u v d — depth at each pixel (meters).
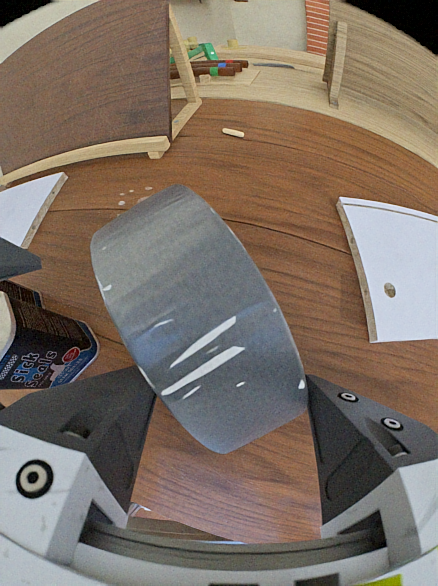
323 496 0.061
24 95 0.137
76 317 0.232
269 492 0.180
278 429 0.185
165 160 0.236
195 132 0.235
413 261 0.157
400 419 0.055
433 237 0.151
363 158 0.188
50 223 0.261
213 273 0.062
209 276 0.062
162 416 0.204
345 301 0.184
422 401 0.159
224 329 0.064
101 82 0.143
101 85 0.148
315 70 0.219
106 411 0.057
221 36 0.521
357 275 0.183
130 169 0.245
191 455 0.196
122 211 0.236
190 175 0.226
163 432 0.203
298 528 0.170
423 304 0.153
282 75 0.229
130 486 0.062
